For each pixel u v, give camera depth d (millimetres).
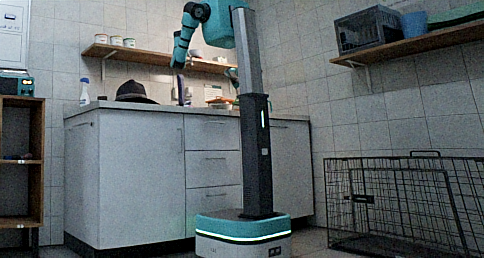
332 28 2443
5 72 2288
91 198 1864
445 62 1794
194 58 2609
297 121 2500
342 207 2263
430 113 1836
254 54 1804
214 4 1924
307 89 2634
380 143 2068
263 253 1521
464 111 1715
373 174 2091
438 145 1795
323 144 2460
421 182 1850
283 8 2894
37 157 2030
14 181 2178
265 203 1637
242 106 1766
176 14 2944
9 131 2222
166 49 2832
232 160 2164
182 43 2024
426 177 1773
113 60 2619
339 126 2349
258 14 3173
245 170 1706
